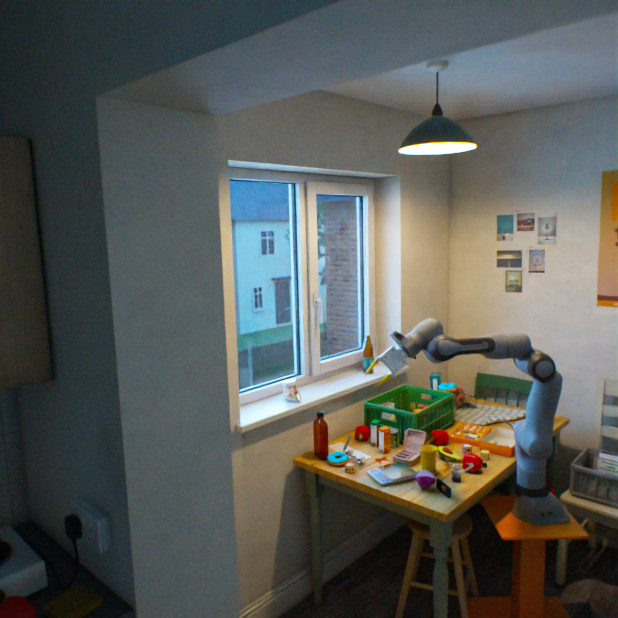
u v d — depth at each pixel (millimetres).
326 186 2803
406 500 2104
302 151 2446
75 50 1141
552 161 2992
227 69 950
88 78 1119
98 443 1302
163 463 1297
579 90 2654
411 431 2544
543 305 3122
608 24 1774
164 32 927
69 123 1199
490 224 3273
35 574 1339
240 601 2385
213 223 1348
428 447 2359
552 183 3006
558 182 2985
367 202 3067
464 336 3480
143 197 1205
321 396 2636
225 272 2183
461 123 3317
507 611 2528
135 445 1239
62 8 1156
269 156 2305
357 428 2694
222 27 828
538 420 2200
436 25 769
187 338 1319
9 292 1317
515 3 700
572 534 2166
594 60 2166
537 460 2277
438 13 725
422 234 3232
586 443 3056
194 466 1364
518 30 798
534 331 3175
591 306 2950
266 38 802
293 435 2550
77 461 1399
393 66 959
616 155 2781
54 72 1217
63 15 1157
